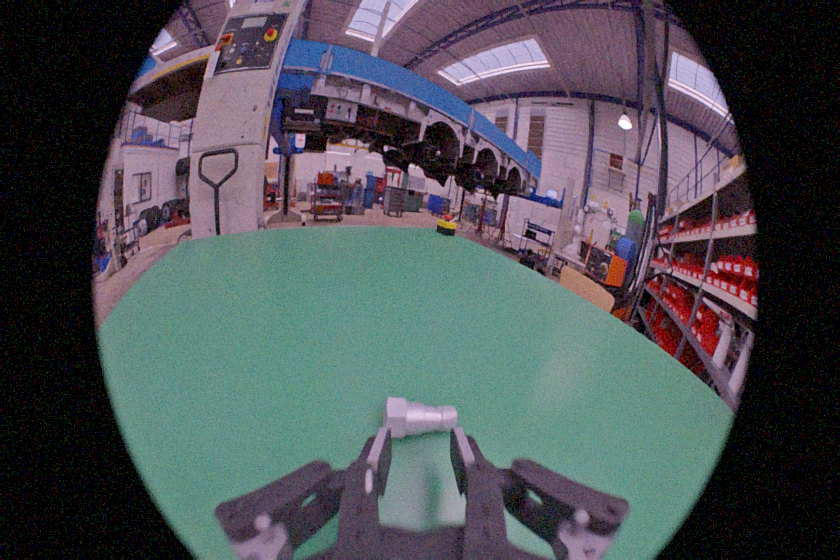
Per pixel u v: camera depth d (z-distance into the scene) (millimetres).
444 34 5632
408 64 8350
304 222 4167
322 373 165
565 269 1107
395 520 72
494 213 11421
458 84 10089
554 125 7503
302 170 8164
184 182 3620
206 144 373
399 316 283
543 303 414
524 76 7076
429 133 3517
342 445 111
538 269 4099
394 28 5393
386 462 80
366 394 160
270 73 456
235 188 564
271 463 74
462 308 336
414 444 126
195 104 858
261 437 86
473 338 265
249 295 228
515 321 323
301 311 238
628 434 99
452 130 3018
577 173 7044
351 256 460
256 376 129
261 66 404
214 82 263
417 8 4112
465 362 221
